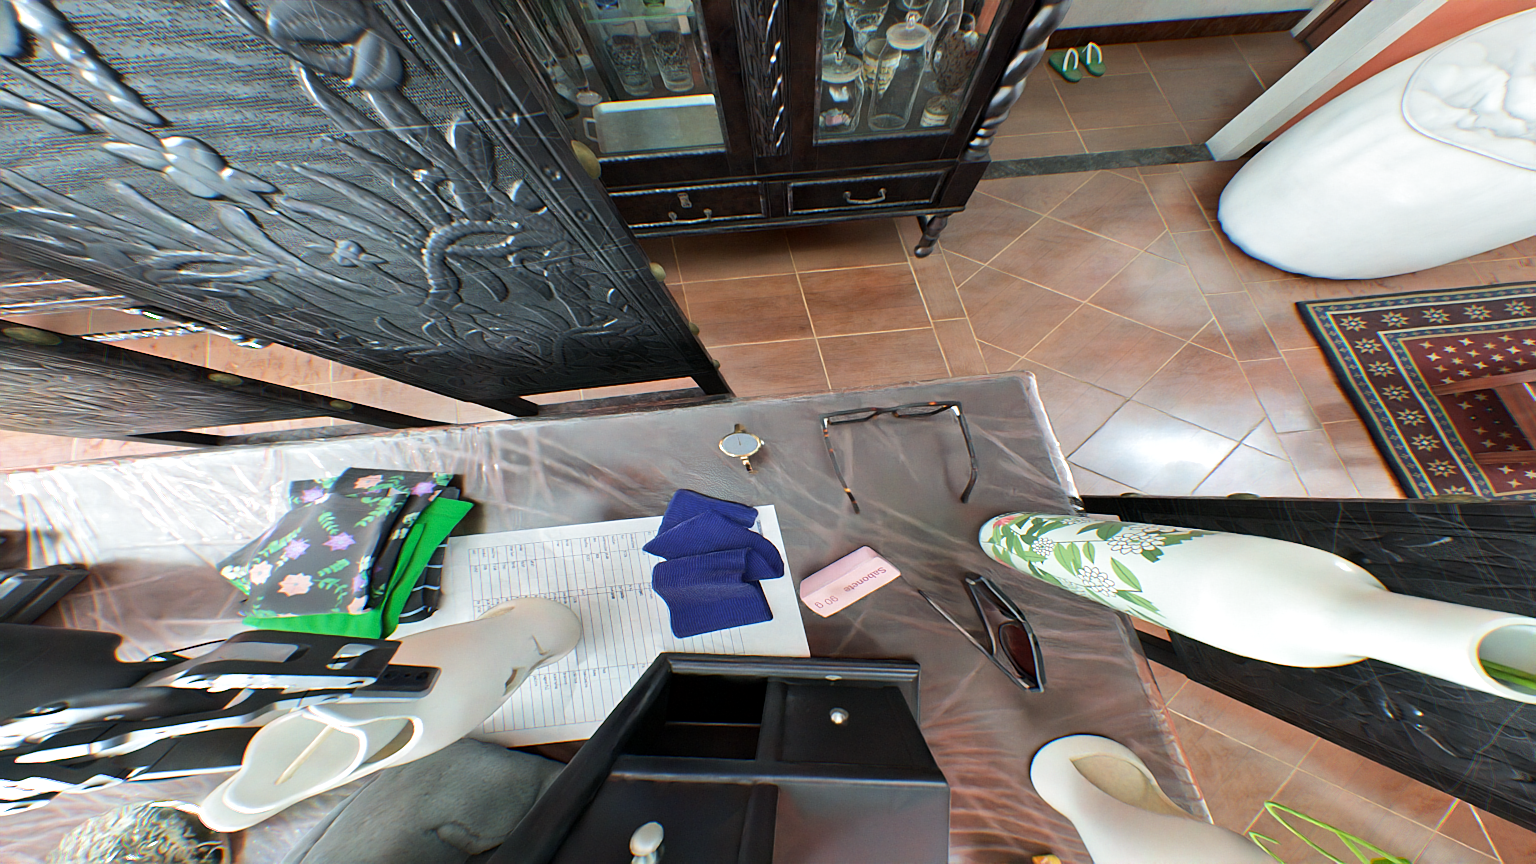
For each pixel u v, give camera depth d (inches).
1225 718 38.58
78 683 4.58
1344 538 12.87
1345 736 14.08
